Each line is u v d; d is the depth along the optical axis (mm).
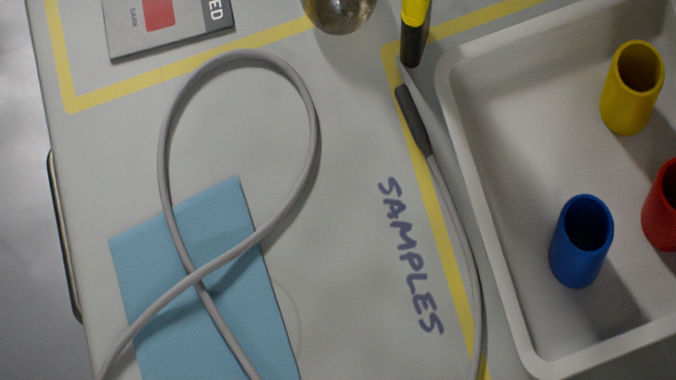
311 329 702
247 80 759
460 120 723
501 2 776
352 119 749
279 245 721
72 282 816
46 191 1615
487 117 743
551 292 704
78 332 1547
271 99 754
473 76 748
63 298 1563
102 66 764
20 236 1594
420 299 708
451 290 709
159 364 694
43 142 1640
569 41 755
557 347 692
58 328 1549
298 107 752
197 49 767
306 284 712
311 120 743
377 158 739
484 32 768
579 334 695
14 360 1536
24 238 1593
